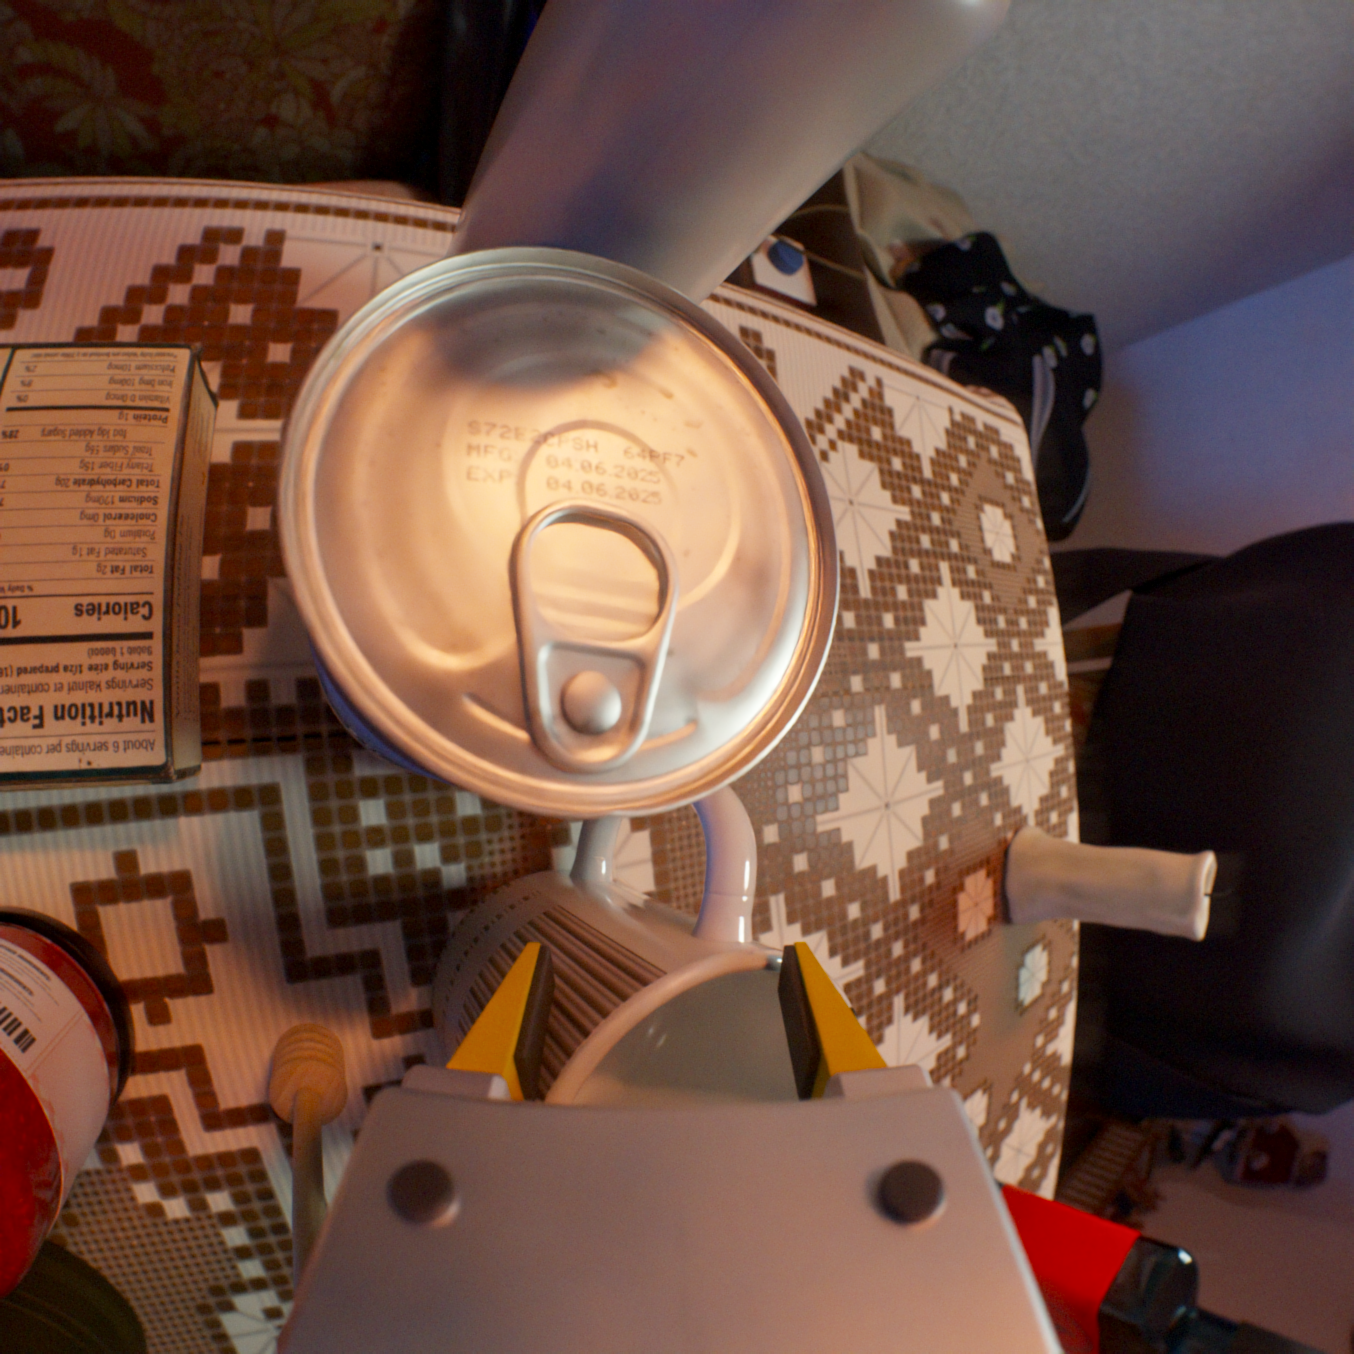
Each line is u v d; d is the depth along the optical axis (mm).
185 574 124
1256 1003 365
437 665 71
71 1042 84
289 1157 133
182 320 139
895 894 267
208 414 136
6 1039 66
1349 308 590
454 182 353
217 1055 129
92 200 118
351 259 165
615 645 82
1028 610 361
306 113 295
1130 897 253
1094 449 1098
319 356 63
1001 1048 312
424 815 170
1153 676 460
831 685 257
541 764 76
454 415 75
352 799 159
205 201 142
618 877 198
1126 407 1018
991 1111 305
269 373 155
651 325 92
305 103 287
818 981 97
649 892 204
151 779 108
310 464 65
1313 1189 1244
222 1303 110
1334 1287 838
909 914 272
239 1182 124
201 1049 127
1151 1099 440
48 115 204
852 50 52
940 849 287
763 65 56
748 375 102
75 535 99
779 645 98
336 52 258
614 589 85
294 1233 73
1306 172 440
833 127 67
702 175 75
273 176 338
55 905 113
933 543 310
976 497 341
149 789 131
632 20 54
